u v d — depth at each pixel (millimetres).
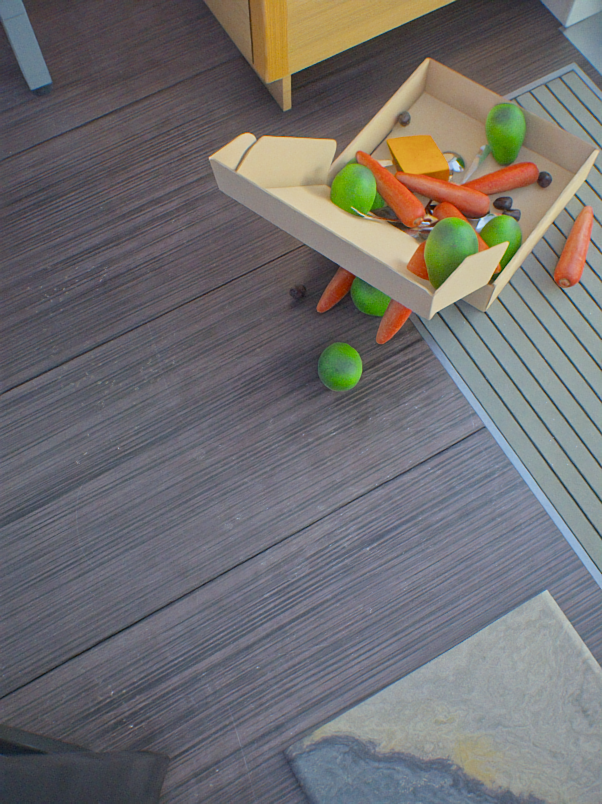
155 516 1156
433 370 1234
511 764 1025
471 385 1225
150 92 1440
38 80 1408
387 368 1237
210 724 1054
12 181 1373
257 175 1059
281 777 1029
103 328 1268
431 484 1168
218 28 1493
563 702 1051
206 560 1132
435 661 1072
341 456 1186
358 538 1141
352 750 1034
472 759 1028
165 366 1243
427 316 929
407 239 1209
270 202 939
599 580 1115
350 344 1252
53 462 1188
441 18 1495
